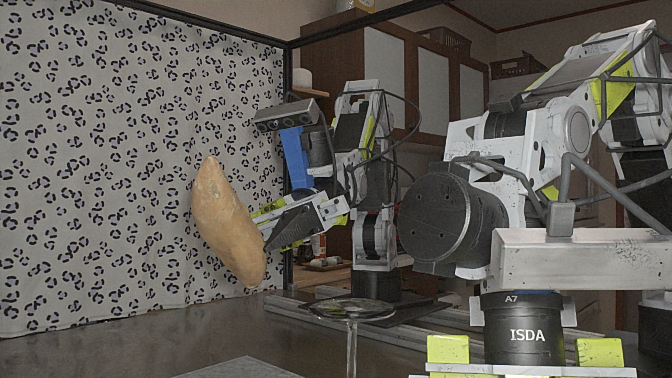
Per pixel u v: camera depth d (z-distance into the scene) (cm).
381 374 69.3
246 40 125.4
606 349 33.3
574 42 324.1
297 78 190.5
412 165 274.2
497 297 34.1
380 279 93.5
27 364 71.5
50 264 90.2
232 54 122.4
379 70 202.0
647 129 49.4
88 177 96.2
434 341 34.7
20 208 86.2
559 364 32.1
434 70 234.6
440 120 238.0
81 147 94.7
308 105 60.3
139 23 104.6
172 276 109.3
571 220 23.5
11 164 85.8
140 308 103.2
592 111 39.2
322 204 54.9
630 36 45.4
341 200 53.7
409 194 33.4
